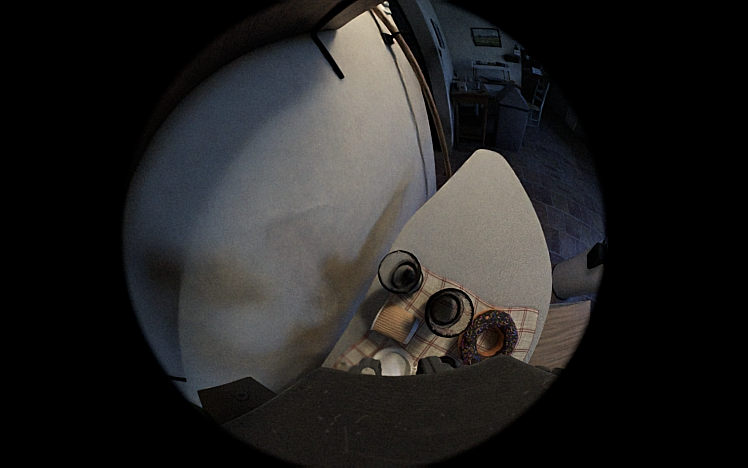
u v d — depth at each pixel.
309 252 0.223
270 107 0.101
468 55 0.615
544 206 0.575
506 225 0.183
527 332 0.084
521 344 0.080
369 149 0.259
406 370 0.157
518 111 0.490
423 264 0.242
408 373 0.152
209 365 0.071
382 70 0.192
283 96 0.105
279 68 0.077
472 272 0.190
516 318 0.110
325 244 0.247
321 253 0.246
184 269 0.070
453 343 0.150
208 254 0.097
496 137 0.947
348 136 0.209
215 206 0.096
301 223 0.196
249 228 0.136
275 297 0.187
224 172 0.094
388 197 0.376
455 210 0.254
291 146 0.145
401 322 0.170
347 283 0.342
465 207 0.245
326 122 0.168
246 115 0.086
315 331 0.293
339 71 0.130
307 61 0.094
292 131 0.137
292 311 0.221
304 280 0.229
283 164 0.147
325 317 0.310
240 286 0.136
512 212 0.183
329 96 0.149
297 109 0.127
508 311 0.124
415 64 0.193
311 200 0.198
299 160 0.162
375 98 0.217
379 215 0.366
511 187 0.198
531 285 0.115
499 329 0.109
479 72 0.780
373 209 0.335
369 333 0.222
